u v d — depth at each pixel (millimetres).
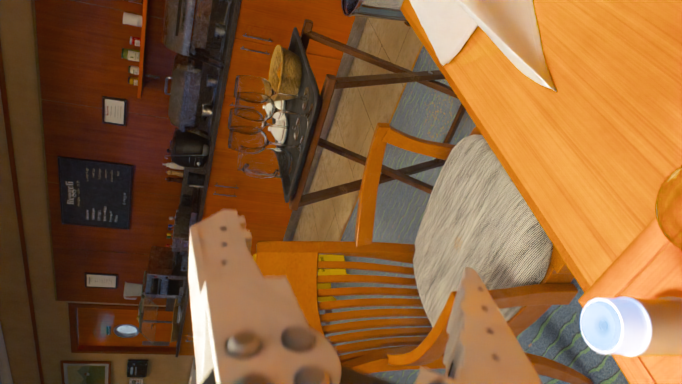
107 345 6563
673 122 416
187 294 4971
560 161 536
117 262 5498
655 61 439
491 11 572
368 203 1378
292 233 4776
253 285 103
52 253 5241
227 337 89
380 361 1108
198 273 121
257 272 125
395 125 2818
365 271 2987
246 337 88
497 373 107
